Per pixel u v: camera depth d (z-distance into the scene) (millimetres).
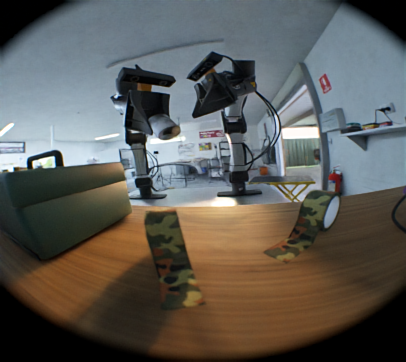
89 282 94
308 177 1664
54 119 2940
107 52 1181
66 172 171
